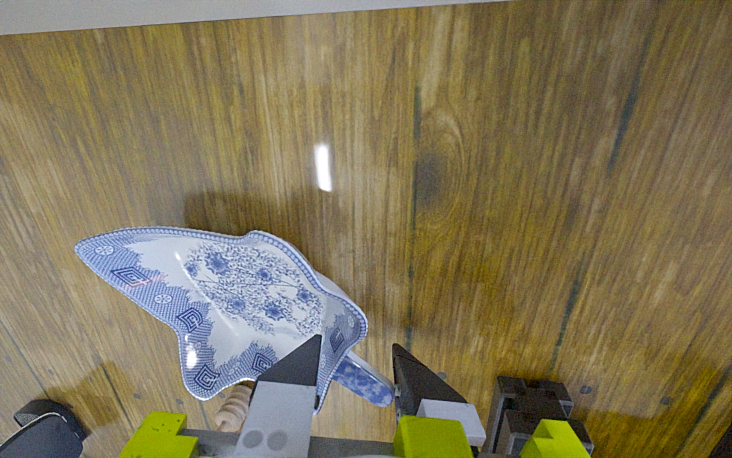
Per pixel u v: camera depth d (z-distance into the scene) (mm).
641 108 129
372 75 142
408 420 107
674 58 121
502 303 178
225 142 167
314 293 187
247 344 209
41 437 284
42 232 217
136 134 174
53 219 211
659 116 129
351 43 138
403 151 153
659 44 120
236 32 144
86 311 244
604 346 177
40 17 132
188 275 198
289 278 186
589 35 123
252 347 207
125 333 246
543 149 142
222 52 149
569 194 148
